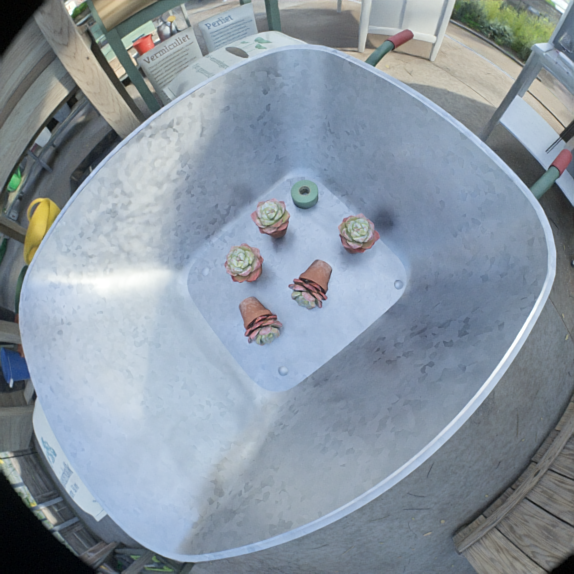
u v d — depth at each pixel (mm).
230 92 357
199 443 306
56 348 221
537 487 403
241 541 135
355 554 511
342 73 360
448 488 616
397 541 530
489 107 1154
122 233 361
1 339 235
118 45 360
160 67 627
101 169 265
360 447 228
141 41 1038
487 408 713
